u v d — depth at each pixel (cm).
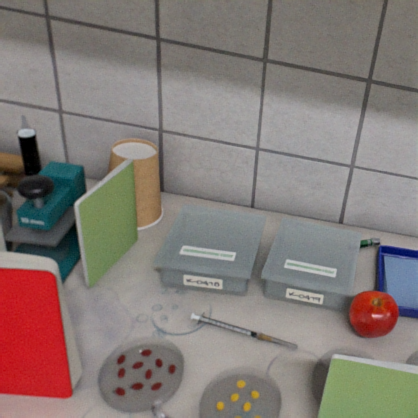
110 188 64.3
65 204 67.8
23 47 73.0
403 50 71.1
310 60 72.3
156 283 69.0
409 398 50.8
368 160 80.6
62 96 76.8
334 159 80.8
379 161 80.7
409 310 71.6
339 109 76.2
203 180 83.9
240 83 74.6
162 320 64.4
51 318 48.2
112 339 60.9
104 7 69.5
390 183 82.7
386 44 70.7
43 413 52.5
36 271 45.3
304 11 68.8
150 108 77.3
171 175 83.6
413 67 72.3
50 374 52.0
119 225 68.7
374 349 67.0
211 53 72.4
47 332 49.1
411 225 87.1
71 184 68.2
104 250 67.0
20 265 45.6
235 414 56.1
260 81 74.3
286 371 61.8
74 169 69.3
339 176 82.4
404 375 49.0
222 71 73.7
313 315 69.7
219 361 61.2
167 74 74.3
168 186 84.8
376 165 81.1
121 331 62.0
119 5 69.3
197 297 68.4
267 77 74.0
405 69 72.5
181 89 75.5
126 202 68.8
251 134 79.0
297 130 78.3
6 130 80.3
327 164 81.3
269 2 68.5
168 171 83.2
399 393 50.5
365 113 76.4
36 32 71.8
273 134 78.9
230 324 65.9
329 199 84.9
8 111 78.5
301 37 70.6
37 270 45.3
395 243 85.6
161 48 72.3
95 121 78.8
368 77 73.5
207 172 83.0
